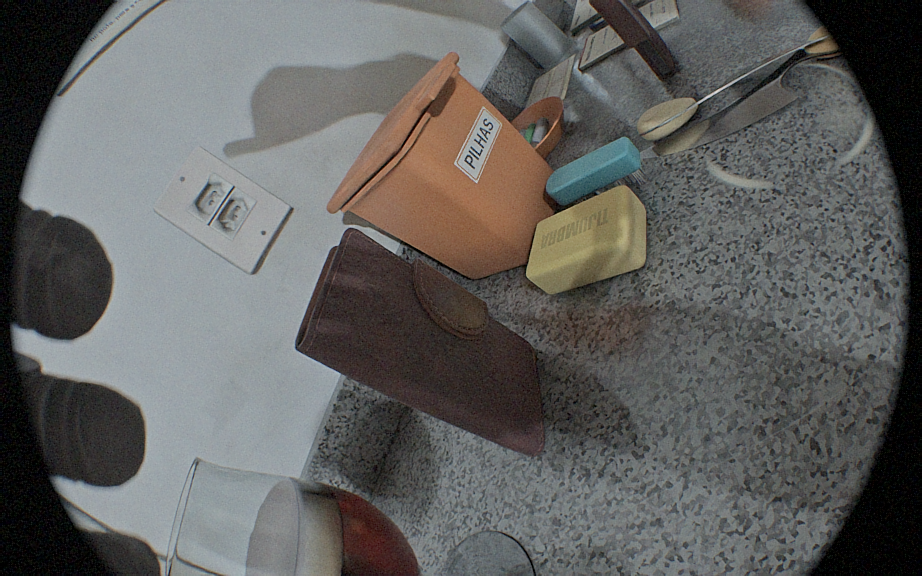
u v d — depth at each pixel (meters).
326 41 0.418
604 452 0.197
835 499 0.084
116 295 0.255
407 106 0.273
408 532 0.280
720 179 0.218
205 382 0.296
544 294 0.313
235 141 0.341
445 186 0.286
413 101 0.269
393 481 0.335
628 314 0.235
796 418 0.119
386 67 0.466
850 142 0.133
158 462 0.251
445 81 0.263
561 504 0.198
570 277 0.272
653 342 0.209
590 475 0.195
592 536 0.171
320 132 0.400
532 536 0.198
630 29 0.280
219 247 0.313
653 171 0.277
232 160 0.338
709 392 0.165
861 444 0.085
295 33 0.393
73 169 0.229
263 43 0.367
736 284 0.179
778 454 0.119
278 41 0.379
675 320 0.204
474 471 0.267
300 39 0.397
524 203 0.330
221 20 0.334
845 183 0.133
